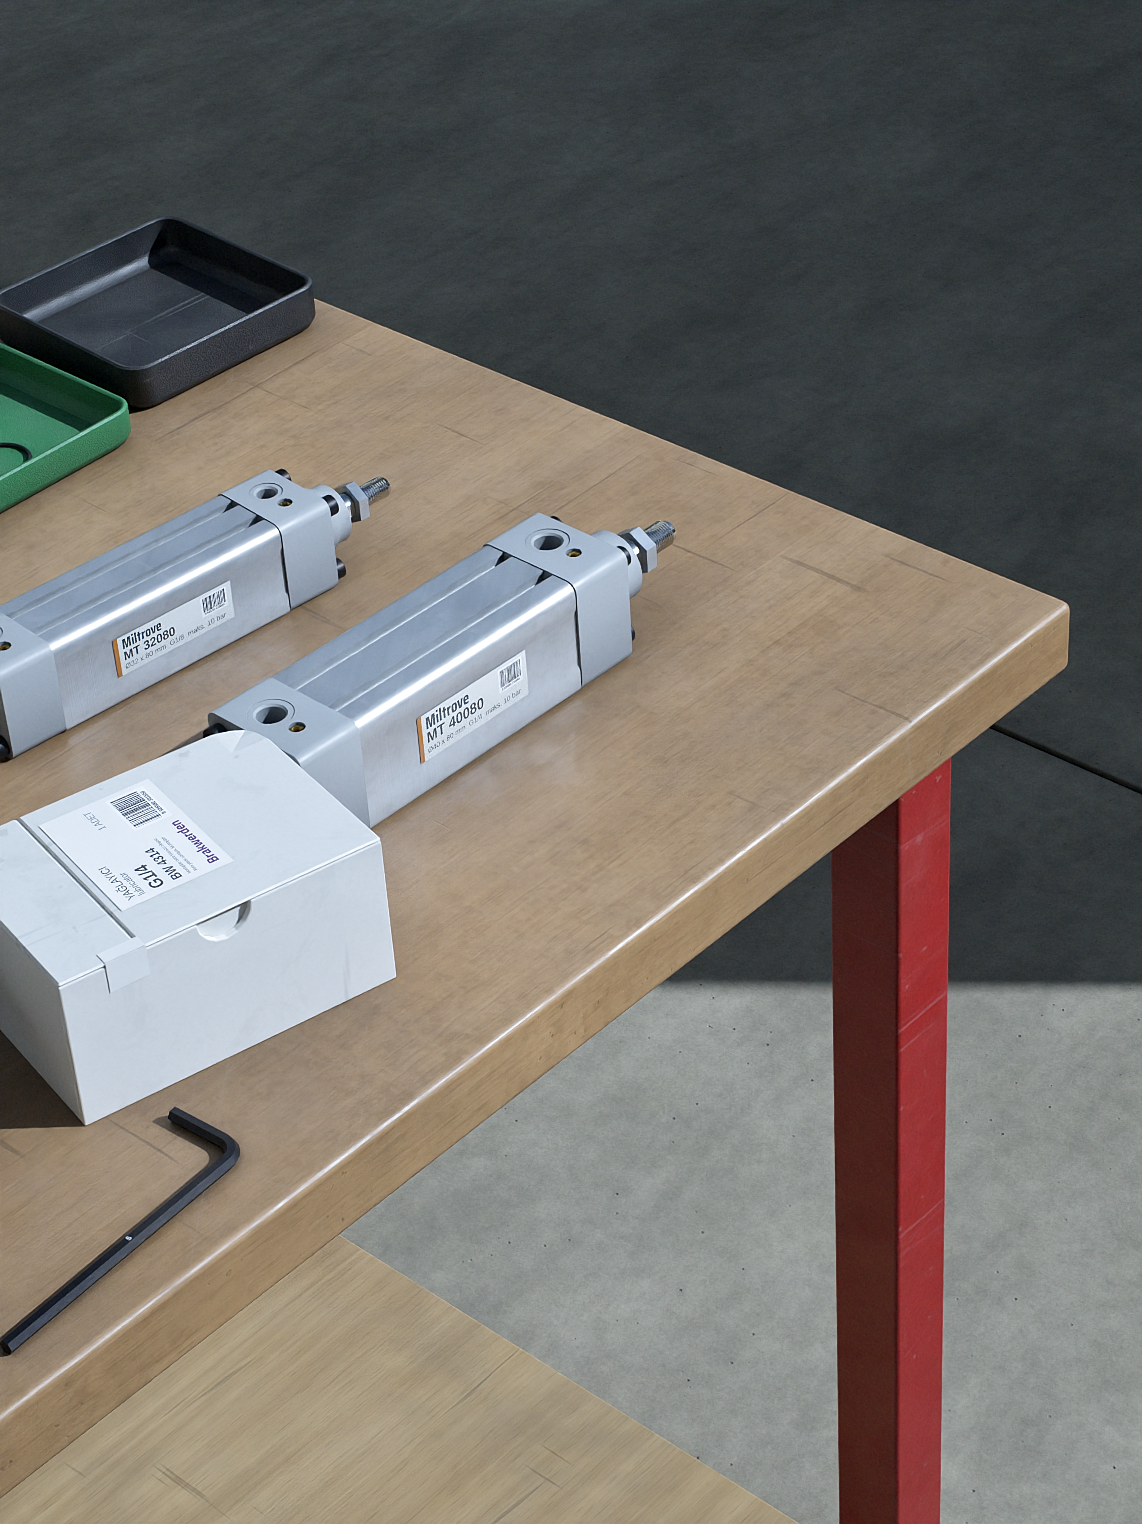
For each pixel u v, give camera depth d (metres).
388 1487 1.905
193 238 1.697
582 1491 1.894
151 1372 1.122
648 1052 2.526
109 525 1.510
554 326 3.457
